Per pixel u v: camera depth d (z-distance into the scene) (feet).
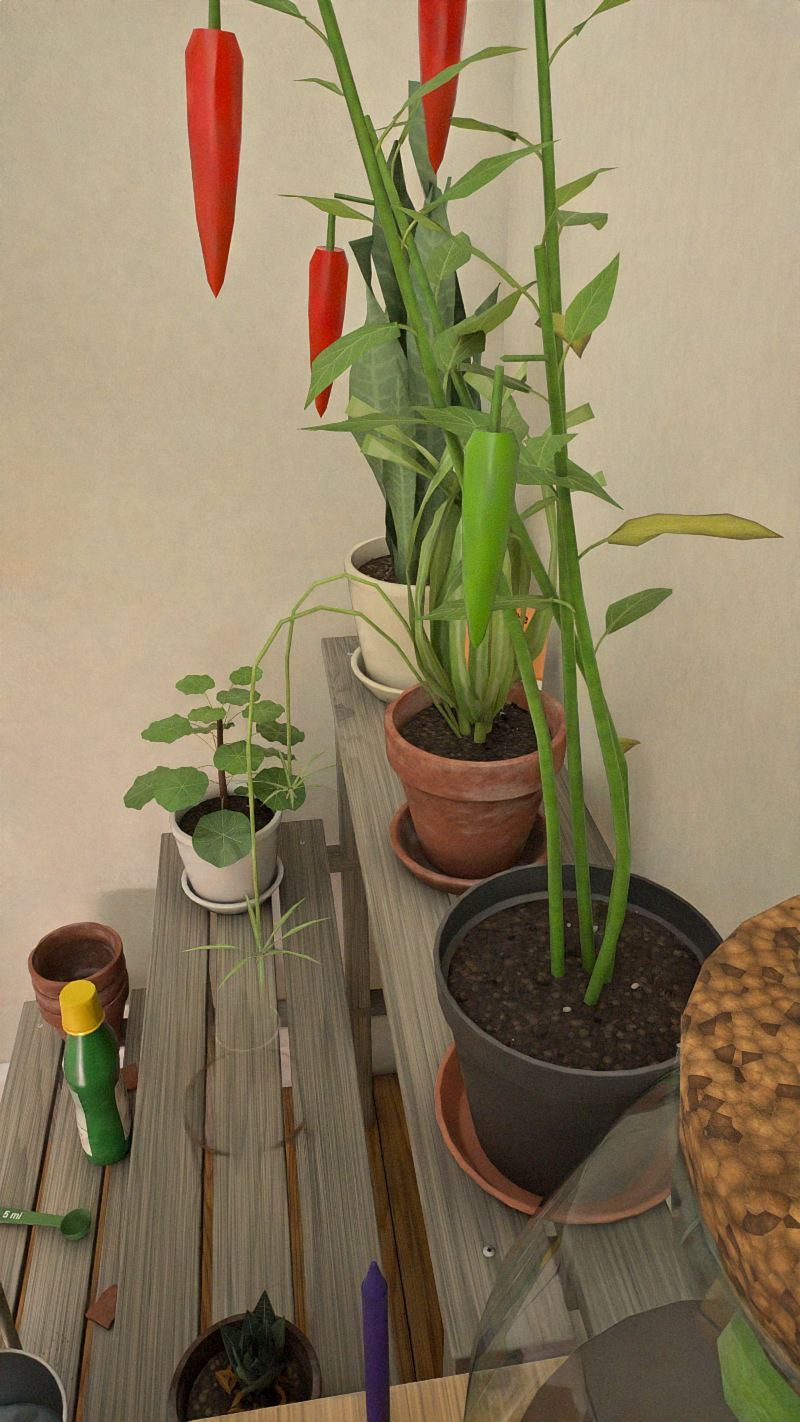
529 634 2.211
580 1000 1.563
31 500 3.219
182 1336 2.178
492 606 0.930
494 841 2.229
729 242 1.689
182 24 2.686
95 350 3.037
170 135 2.802
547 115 1.029
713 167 1.725
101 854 3.907
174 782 3.040
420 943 2.157
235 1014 2.974
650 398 2.071
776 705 1.650
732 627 1.785
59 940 3.745
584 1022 1.526
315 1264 2.317
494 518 0.880
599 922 1.720
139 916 4.079
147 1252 2.341
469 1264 1.546
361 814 2.565
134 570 3.384
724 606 1.810
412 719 2.321
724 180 1.690
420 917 2.229
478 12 2.778
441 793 2.119
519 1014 1.538
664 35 1.876
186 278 2.982
